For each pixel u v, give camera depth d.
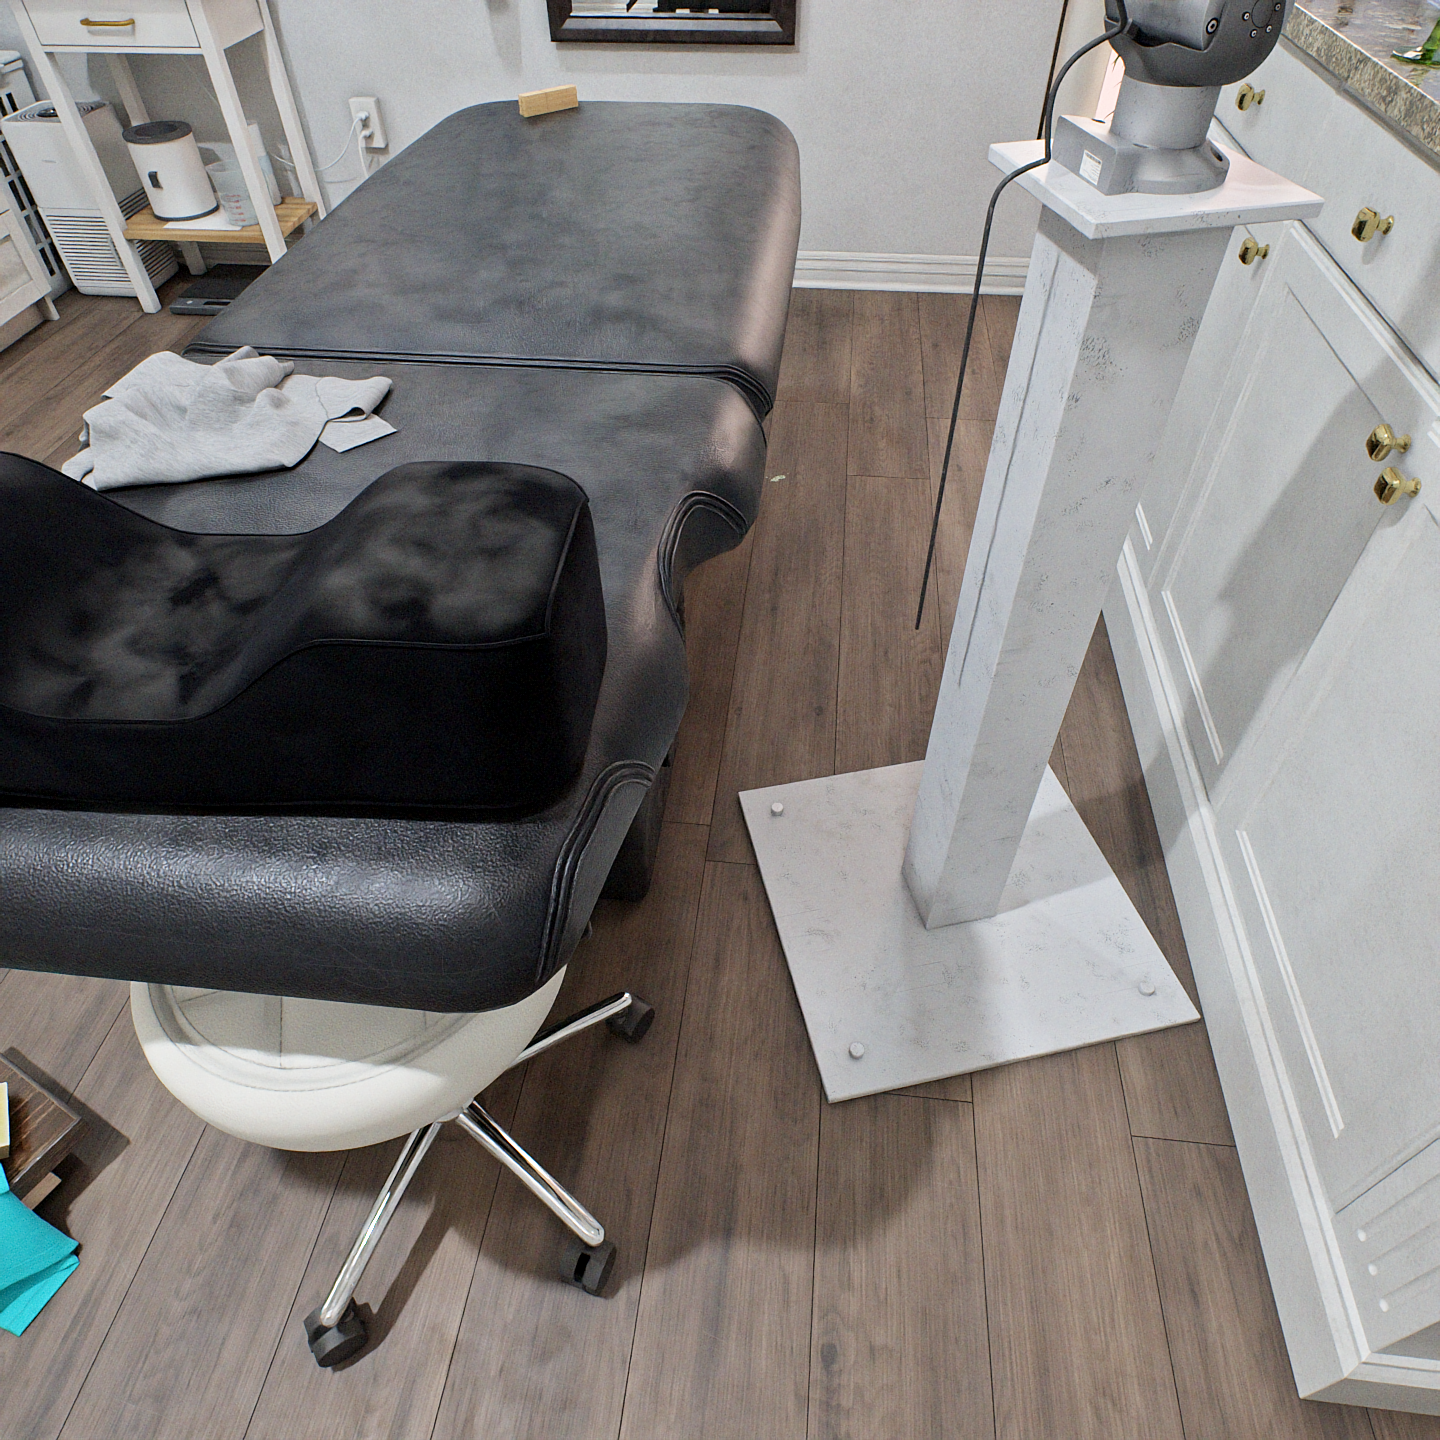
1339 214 1.085
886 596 1.842
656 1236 1.070
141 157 2.549
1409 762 0.895
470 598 0.542
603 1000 1.166
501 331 1.124
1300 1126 1.025
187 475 0.886
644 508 0.874
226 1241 1.071
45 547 0.641
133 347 2.610
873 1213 1.084
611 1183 1.109
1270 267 1.257
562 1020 1.139
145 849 0.619
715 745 1.580
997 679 0.984
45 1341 1.006
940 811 1.190
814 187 2.673
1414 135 0.914
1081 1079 1.188
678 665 0.787
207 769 0.595
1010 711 1.025
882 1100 1.173
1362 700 0.974
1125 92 0.660
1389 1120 0.877
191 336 2.653
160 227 2.626
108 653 0.619
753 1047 1.221
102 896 0.609
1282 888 1.113
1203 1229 1.070
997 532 0.917
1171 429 1.589
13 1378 0.984
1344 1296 0.917
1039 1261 1.049
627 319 1.135
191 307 2.728
